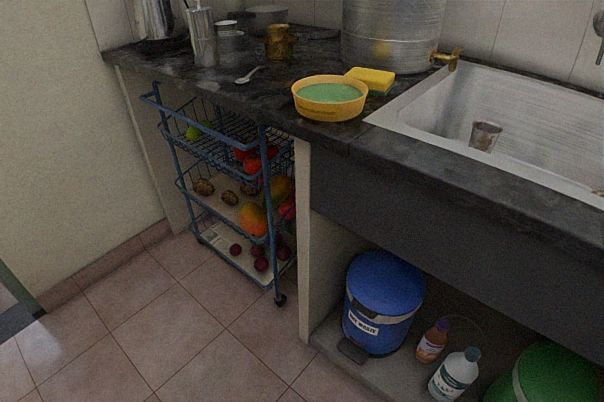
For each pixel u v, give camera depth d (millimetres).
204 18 713
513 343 991
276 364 1029
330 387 969
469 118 836
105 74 1008
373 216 570
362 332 917
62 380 958
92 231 1192
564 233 334
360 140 488
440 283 1192
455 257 494
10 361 985
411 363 963
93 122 1041
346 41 737
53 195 1025
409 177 442
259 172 804
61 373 976
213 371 1009
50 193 1015
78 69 936
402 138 491
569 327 411
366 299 836
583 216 349
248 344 1083
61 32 854
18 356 1005
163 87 1149
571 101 660
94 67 971
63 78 912
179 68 780
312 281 869
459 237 471
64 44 875
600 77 657
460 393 804
